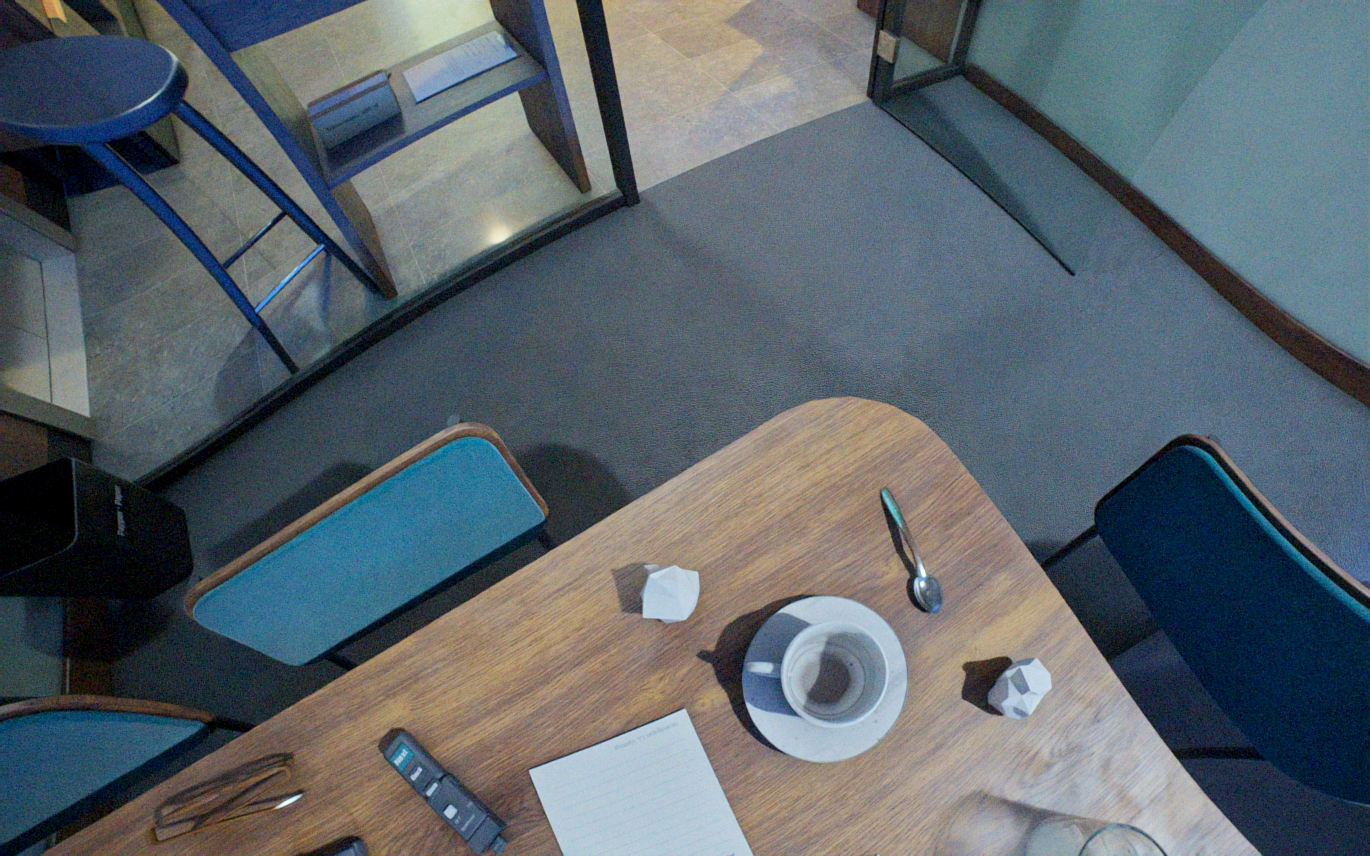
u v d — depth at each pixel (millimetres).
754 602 538
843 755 465
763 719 482
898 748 478
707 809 464
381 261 1630
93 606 1291
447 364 1558
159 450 1517
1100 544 1266
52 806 557
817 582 542
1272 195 1319
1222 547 515
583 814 466
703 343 1535
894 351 1499
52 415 1469
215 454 1497
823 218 1692
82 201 2037
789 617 516
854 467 585
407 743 477
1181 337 1485
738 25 2190
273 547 518
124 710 531
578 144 1628
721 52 2098
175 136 2202
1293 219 1308
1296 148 1247
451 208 1813
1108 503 640
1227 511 499
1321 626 460
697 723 498
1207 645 562
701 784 473
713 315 1568
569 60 2143
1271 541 470
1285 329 1426
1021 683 450
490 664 525
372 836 459
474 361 1556
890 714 476
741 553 557
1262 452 1327
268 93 1103
